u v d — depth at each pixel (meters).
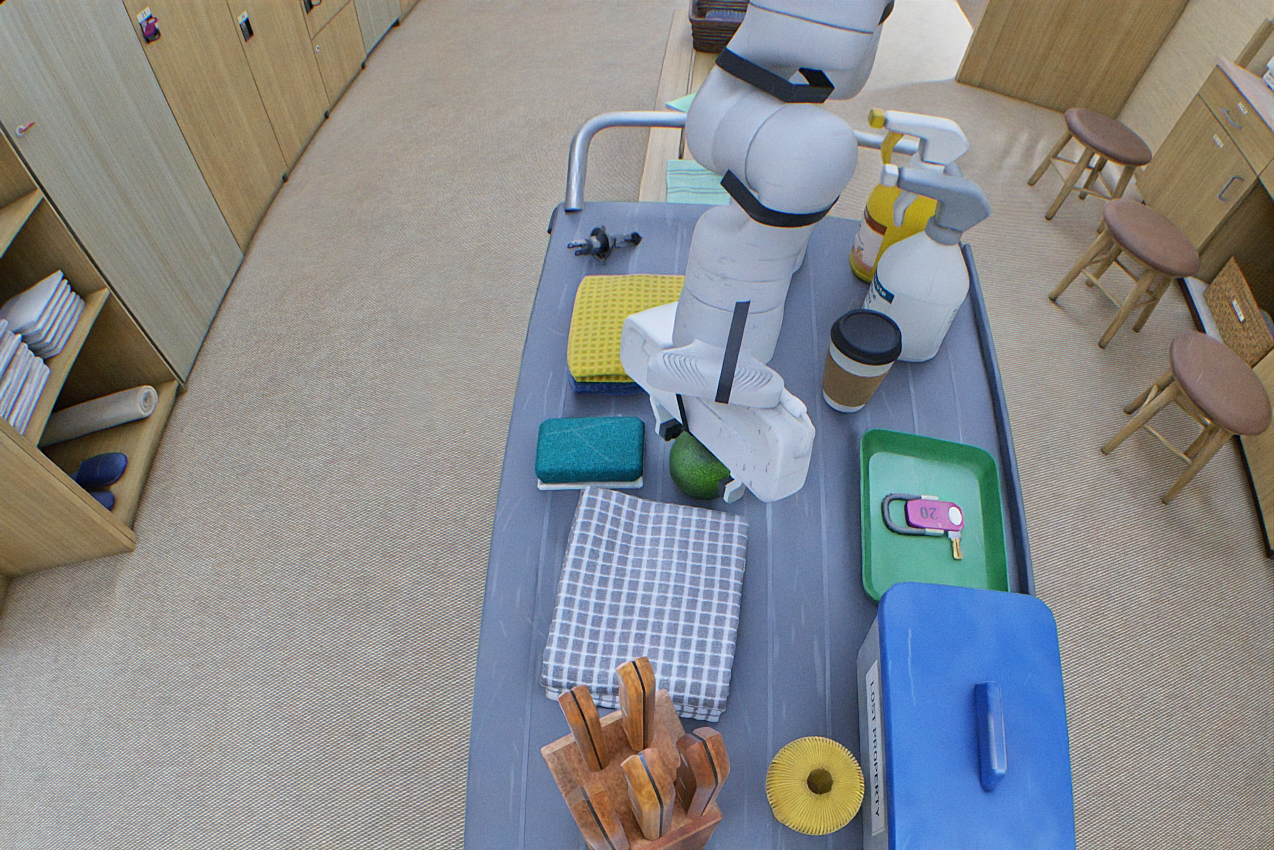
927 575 0.666
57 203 0.679
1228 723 1.661
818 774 0.562
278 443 1.467
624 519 0.579
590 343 0.622
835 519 0.666
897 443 0.671
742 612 0.647
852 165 0.315
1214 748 1.648
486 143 1.624
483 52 1.684
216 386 1.460
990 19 1.524
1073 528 1.661
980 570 0.674
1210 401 1.313
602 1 1.783
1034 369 1.709
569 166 0.638
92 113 0.605
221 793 1.385
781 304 0.433
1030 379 1.702
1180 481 1.610
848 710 0.649
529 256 1.586
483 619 0.623
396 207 1.567
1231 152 1.297
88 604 1.374
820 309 0.693
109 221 0.869
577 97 1.682
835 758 0.520
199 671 1.400
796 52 0.242
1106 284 1.798
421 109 1.623
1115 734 1.615
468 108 1.638
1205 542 1.714
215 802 1.382
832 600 0.658
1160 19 1.283
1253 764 1.660
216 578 1.422
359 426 1.493
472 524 1.499
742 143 0.301
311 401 1.485
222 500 1.439
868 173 1.745
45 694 1.341
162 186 0.982
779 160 0.300
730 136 0.301
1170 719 1.639
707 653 0.570
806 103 0.286
